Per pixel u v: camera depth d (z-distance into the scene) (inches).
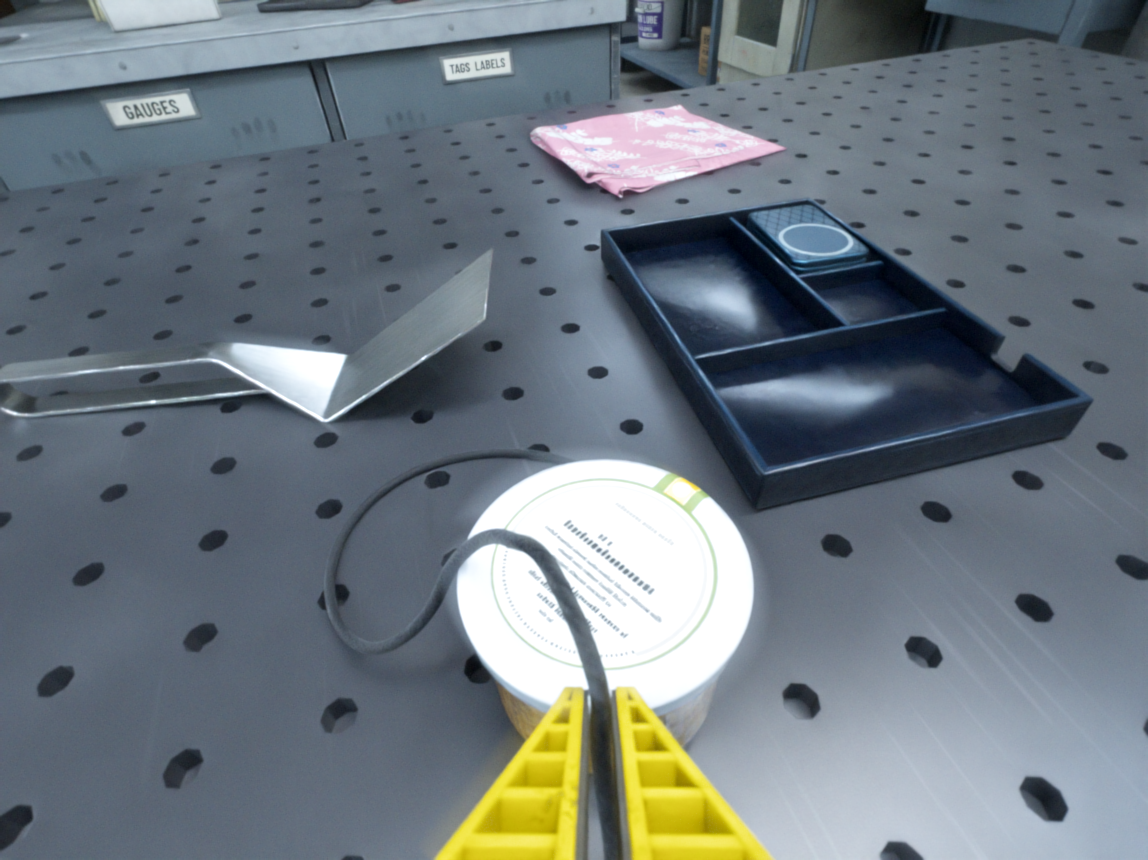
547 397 13.06
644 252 17.35
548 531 7.19
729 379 12.61
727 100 28.88
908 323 13.28
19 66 26.03
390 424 12.66
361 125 32.13
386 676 8.62
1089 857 6.68
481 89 32.90
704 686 5.94
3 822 7.57
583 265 17.39
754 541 10.03
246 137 30.80
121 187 24.15
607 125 25.52
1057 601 8.96
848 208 19.34
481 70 32.25
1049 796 7.34
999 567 9.43
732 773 7.48
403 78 31.38
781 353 12.93
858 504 10.49
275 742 8.02
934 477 10.86
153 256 19.26
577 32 32.64
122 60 27.00
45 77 26.53
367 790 7.54
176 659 8.97
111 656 9.06
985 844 6.81
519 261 17.76
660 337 13.58
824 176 21.39
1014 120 24.81
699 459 11.47
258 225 20.66
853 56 92.70
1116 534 9.77
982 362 12.62
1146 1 55.88
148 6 29.64
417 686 8.49
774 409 11.85
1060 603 8.93
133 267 18.75
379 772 7.69
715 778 7.45
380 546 10.33
